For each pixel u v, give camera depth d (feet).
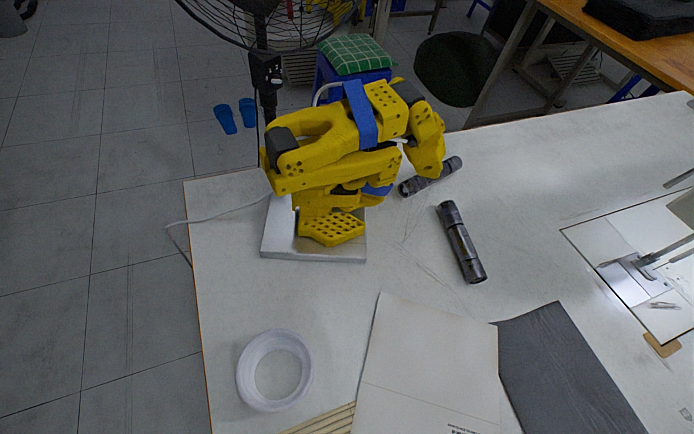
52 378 3.054
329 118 0.943
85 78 5.757
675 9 3.123
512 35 4.139
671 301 1.384
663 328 1.304
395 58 7.389
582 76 7.320
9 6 6.016
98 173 4.541
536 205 1.644
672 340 1.290
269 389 1.031
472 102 6.446
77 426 2.863
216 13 7.747
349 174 1.012
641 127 2.188
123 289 3.620
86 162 4.634
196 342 3.376
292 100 6.030
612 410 1.085
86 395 3.005
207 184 1.496
